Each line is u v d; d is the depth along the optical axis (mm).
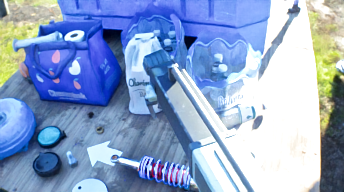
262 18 1334
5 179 1015
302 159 1005
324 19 3061
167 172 957
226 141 550
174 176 927
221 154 525
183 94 673
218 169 504
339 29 2879
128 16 1443
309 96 1257
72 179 1017
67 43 1154
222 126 591
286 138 1090
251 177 484
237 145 541
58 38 1216
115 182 1002
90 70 1198
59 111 1301
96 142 1149
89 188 974
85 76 1215
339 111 1957
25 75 1489
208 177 495
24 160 1089
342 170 1573
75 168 1055
